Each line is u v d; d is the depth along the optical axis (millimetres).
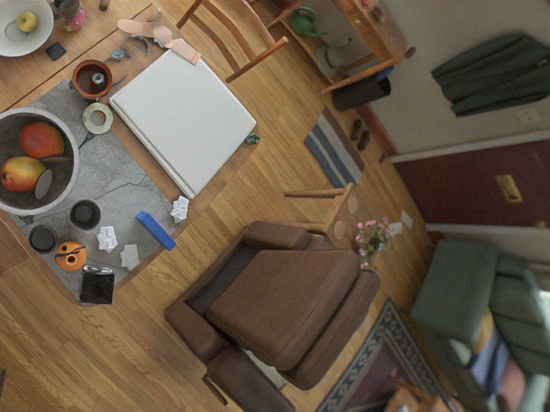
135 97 1020
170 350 1295
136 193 931
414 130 1429
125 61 1093
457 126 1085
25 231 873
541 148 597
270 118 1828
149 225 825
